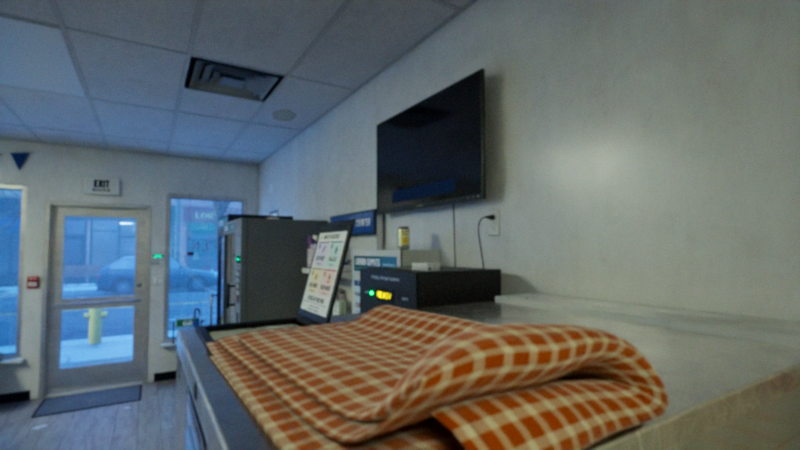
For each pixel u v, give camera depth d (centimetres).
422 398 29.7
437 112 208.6
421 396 29.5
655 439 44.2
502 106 181.7
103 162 486.6
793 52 99.8
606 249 139.2
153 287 507.7
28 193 450.7
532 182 166.6
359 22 216.4
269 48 244.4
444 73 218.1
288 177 455.7
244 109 351.0
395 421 30.8
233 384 56.4
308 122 387.5
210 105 341.2
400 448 35.2
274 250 308.8
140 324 506.1
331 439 38.4
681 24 121.0
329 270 99.2
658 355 72.6
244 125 396.5
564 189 153.7
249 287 298.5
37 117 371.2
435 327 69.5
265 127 403.1
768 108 103.6
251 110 353.6
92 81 291.8
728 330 90.8
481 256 179.7
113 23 216.9
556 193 156.7
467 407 33.8
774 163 102.4
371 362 55.5
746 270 106.7
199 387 57.1
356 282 245.4
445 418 31.9
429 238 226.3
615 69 137.9
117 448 335.4
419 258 209.9
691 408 48.8
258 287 301.8
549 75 160.7
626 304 128.2
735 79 109.6
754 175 105.7
